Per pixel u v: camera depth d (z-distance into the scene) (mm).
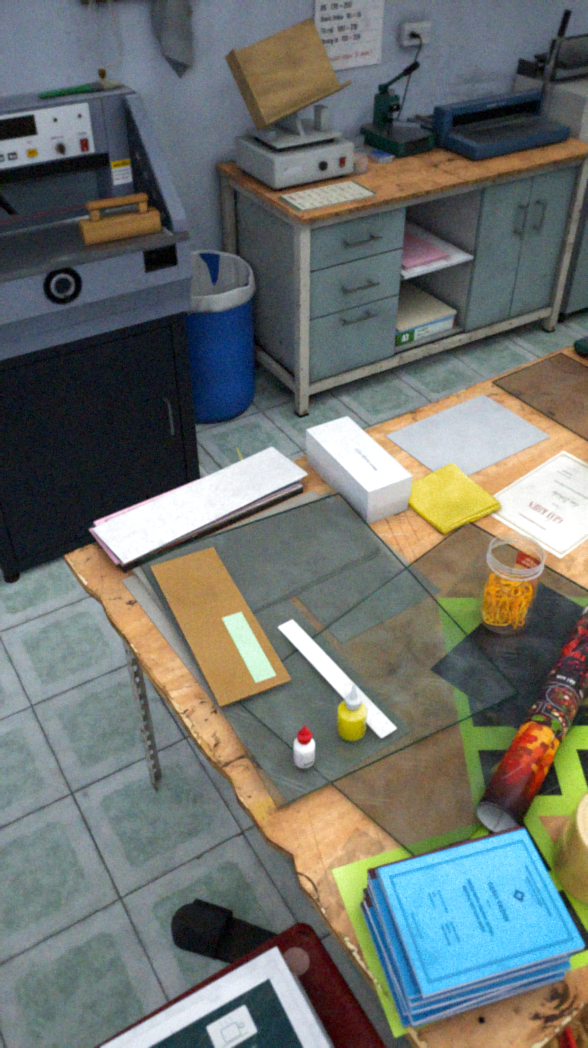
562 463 1809
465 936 953
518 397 1994
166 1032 1166
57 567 2651
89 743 2165
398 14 3189
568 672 1293
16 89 2656
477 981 926
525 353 3652
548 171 3243
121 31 2721
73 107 2139
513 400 1994
